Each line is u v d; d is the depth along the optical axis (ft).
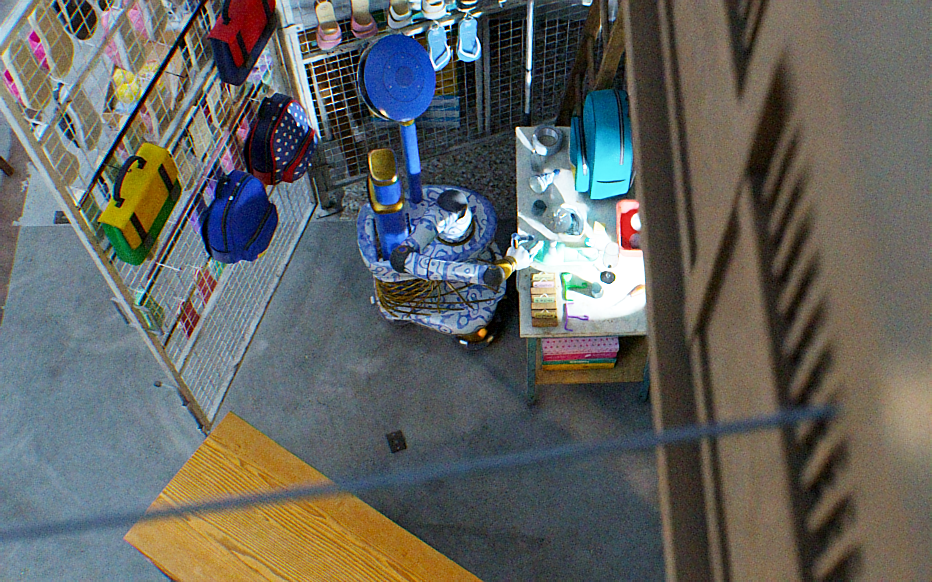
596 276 14.260
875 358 1.392
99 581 14.033
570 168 14.912
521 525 15.217
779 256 3.567
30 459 14.581
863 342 1.438
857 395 1.465
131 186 10.613
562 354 15.024
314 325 16.058
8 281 15.643
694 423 4.838
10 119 8.760
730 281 4.283
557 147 14.902
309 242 16.627
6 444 14.616
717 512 4.470
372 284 16.475
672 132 5.396
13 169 16.437
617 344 15.038
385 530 11.741
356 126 17.547
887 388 1.350
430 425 15.655
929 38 1.606
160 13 10.853
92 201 10.614
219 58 11.782
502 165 17.690
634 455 15.894
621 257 14.431
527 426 15.857
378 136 17.607
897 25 1.608
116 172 10.909
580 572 15.048
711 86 4.597
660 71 5.642
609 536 15.325
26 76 8.970
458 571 11.663
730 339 4.301
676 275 5.144
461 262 14.661
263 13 12.080
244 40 11.828
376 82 12.388
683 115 5.297
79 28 9.429
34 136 9.077
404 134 13.468
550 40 18.906
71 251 15.996
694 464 4.756
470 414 15.813
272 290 15.693
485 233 14.760
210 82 12.377
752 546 3.976
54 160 9.774
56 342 15.357
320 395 15.610
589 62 15.526
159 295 15.904
